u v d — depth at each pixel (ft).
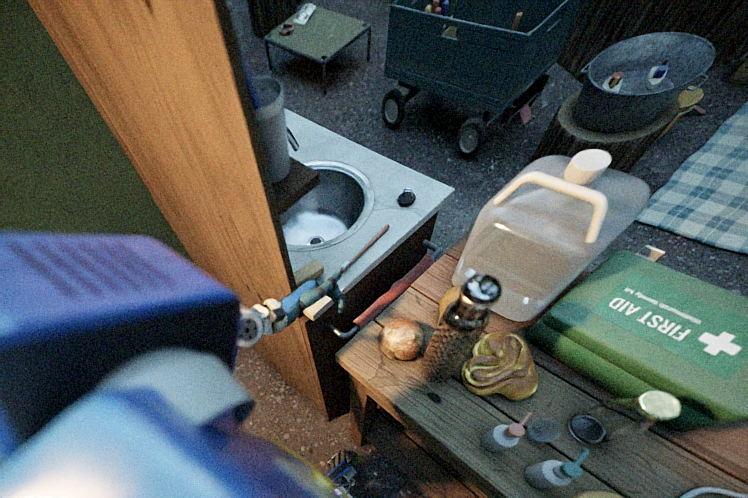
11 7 2.949
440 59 6.032
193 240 3.174
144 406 0.521
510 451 1.893
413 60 6.358
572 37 7.133
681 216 5.402
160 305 0.625
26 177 3.576
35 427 0.564
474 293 1.376
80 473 0.452
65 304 0.525
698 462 1.757
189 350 0.755
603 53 5.220
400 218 2.509
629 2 6.257
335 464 4.238
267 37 8.736
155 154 2.234
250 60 9.641
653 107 4.878
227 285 3.450
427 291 2.433
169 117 1.668
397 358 2.184
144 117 1.926
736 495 1.664
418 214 2.498
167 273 0.724
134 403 0.517
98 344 0.563
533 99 6.636
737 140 5.818
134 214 4.478
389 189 2.657
